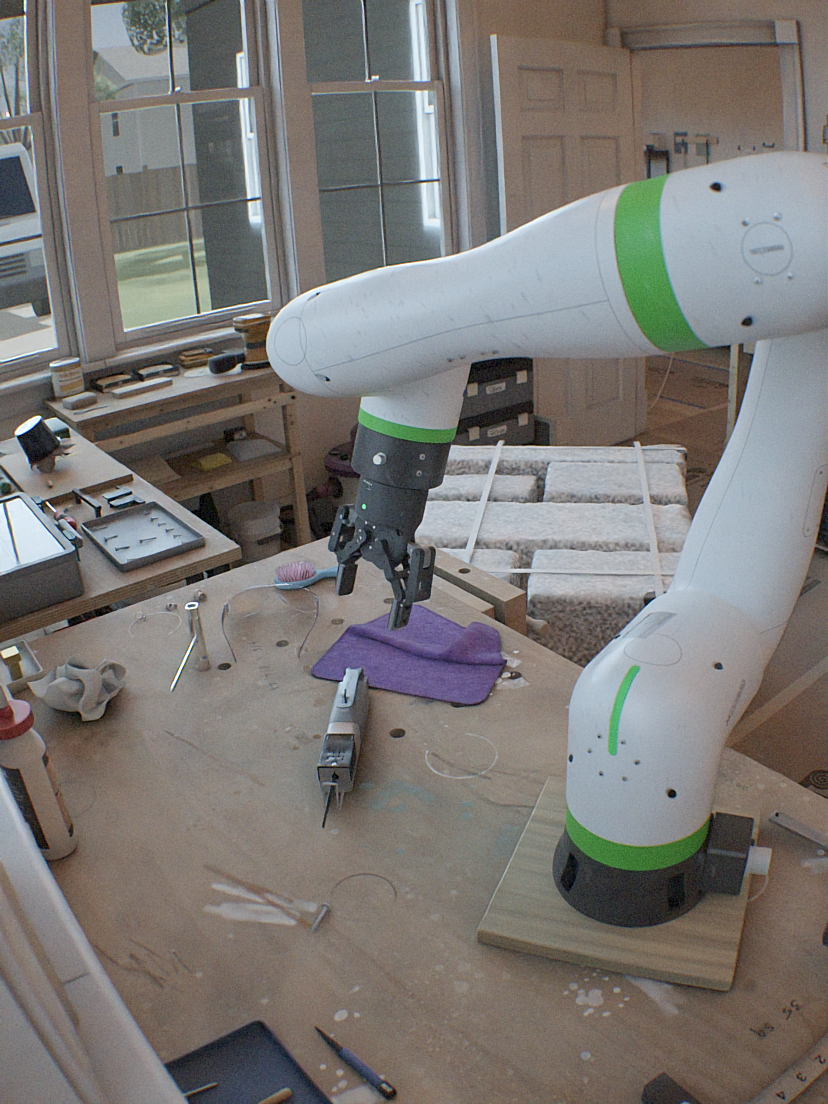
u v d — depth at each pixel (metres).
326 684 1.208
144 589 1.544
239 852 0.917
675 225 0.528
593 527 2.126
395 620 0.985
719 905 0.776
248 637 1.334
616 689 0.697
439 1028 0.701
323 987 0.748
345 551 1.024
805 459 0.731
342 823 0.954
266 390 3.489
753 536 0.770
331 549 1.042
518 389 3.659
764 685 2.593
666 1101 0.587
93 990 0.447
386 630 1.321
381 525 0.950
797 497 0.748
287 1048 0.685
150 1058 0.407
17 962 0.299
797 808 0.910
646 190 0.553
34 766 0.855
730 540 0.784
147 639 1.344
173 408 2.823
